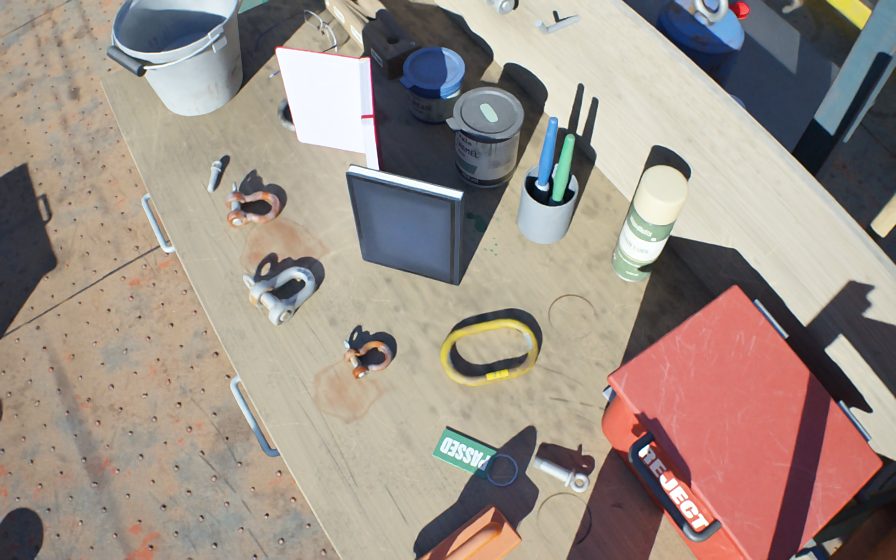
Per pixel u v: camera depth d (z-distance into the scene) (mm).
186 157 1113
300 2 1303
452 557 734
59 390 1806
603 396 918
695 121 838
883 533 796
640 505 846
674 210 844
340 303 983
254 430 1029
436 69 1086
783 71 1286
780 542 661
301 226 1046
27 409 1775
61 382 1818
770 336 777
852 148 2259
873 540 792
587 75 995
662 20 1103
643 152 972
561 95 1086
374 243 962
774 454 708
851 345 769
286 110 1161
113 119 2295
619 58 908
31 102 2353
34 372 1830
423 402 914
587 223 1051
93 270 1996
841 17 2628
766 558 654
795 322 848
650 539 825
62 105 2338
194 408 1792
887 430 768
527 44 1094
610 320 973
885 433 773
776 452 709
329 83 986
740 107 775
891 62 860
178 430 1762
